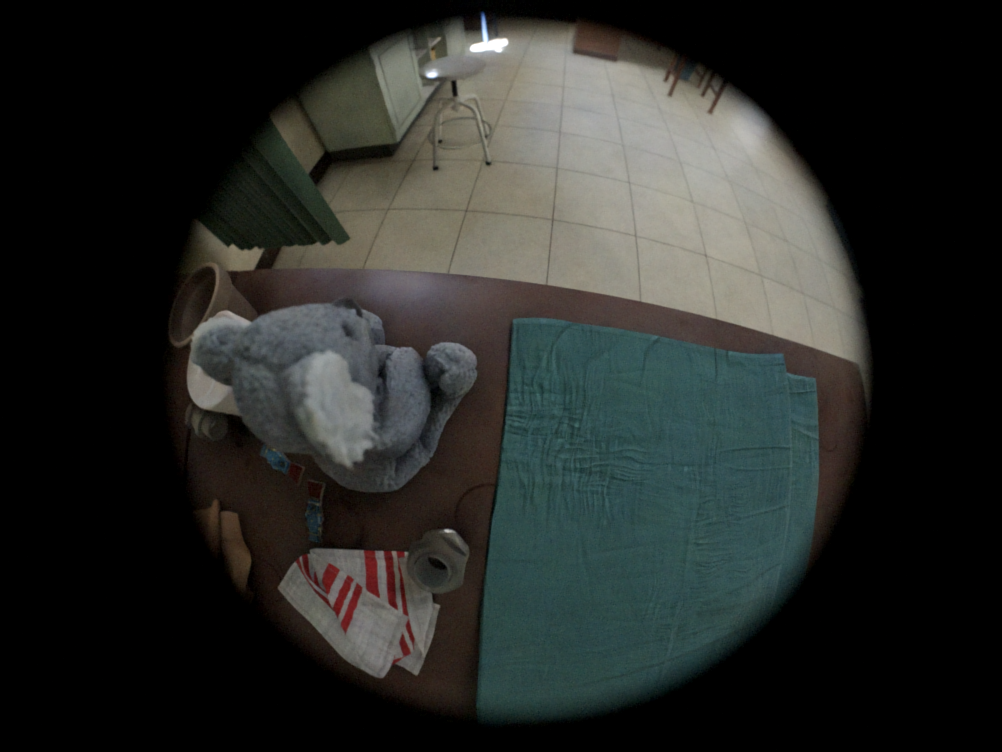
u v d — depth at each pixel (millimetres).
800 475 271
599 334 308
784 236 1269
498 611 232
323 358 109
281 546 238
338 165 1262
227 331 116
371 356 173
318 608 217
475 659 219
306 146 1026
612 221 1178
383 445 188
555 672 214
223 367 115
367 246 1107
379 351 257
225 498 244
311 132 1014
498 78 1556
